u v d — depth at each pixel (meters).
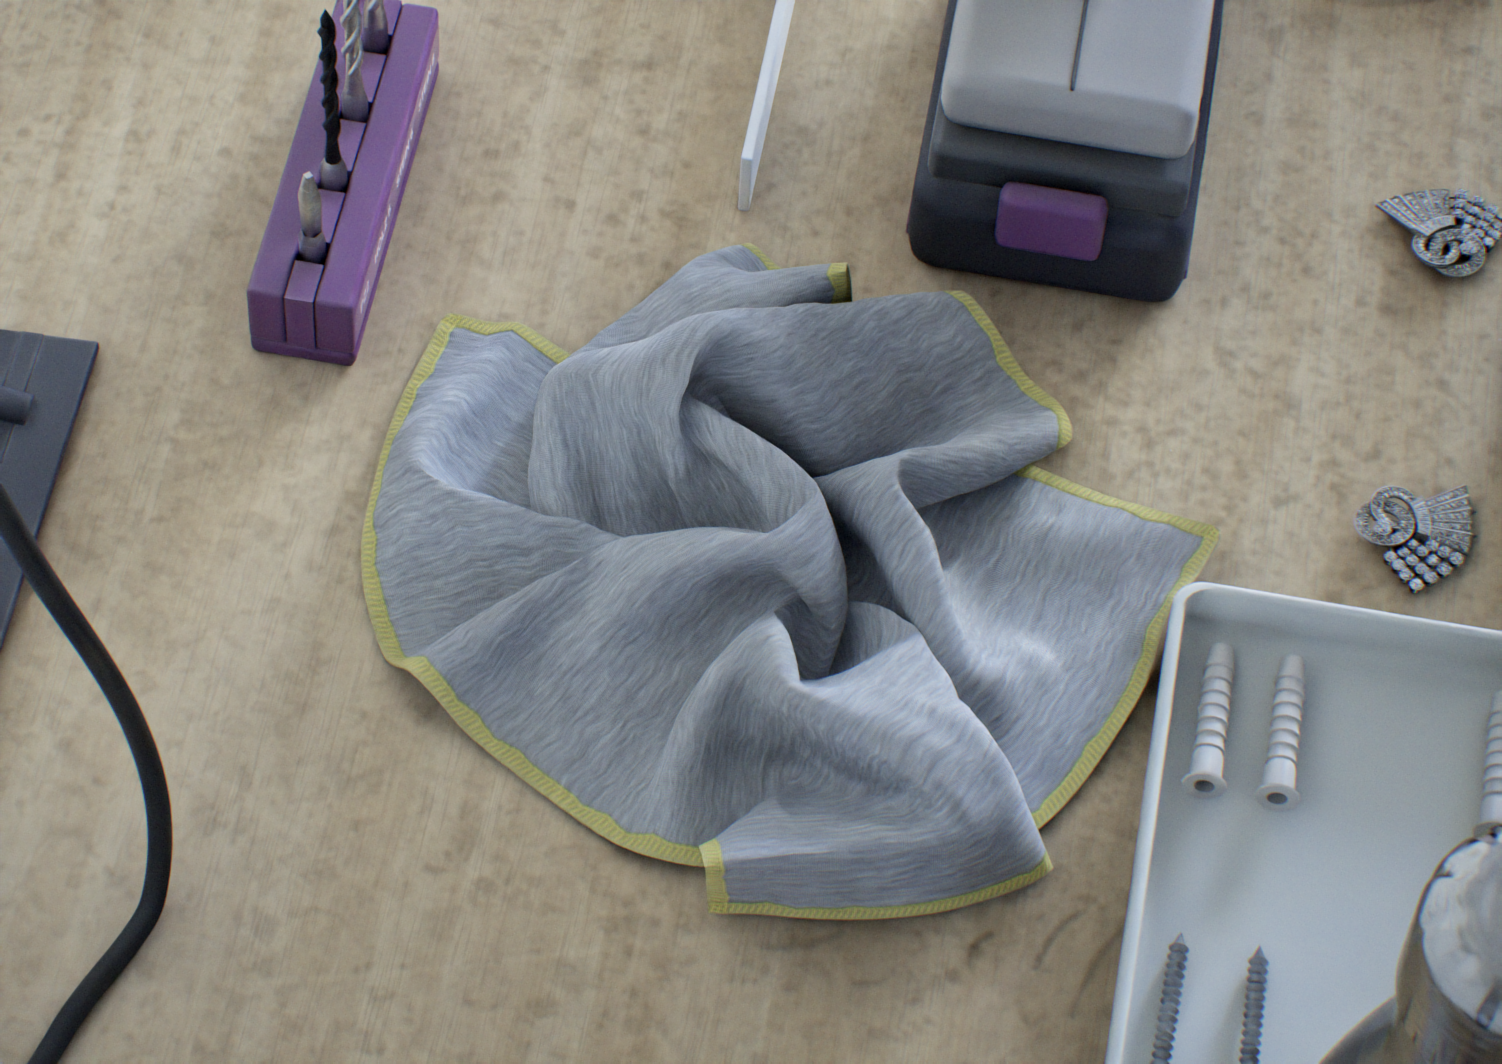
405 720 1.025
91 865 0.999
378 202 1.088
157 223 1.115
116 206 1.118
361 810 1.010
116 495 1.063
